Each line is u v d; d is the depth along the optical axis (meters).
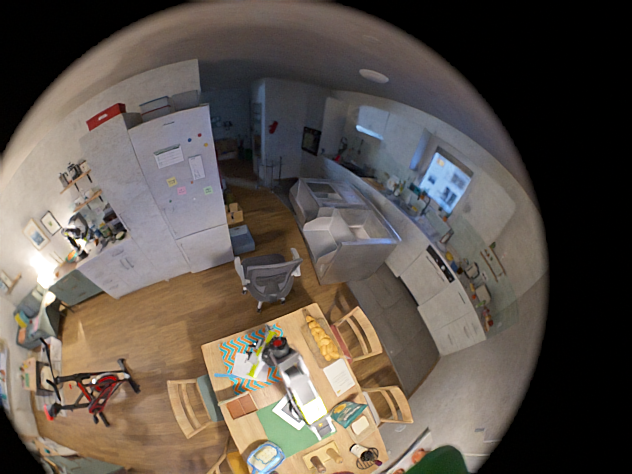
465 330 0.967
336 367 0.895
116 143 0.614
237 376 0.876
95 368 1.348
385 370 1.442
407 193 1.785
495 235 0.493
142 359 1.524
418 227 1.476
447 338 1.257
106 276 1.503
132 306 1.881
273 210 2.904
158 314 1.839
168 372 1.480
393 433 0.801
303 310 1.091
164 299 1.952
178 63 0.470
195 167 1.060
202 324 1.794
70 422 0.722
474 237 0.913
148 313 1.840
